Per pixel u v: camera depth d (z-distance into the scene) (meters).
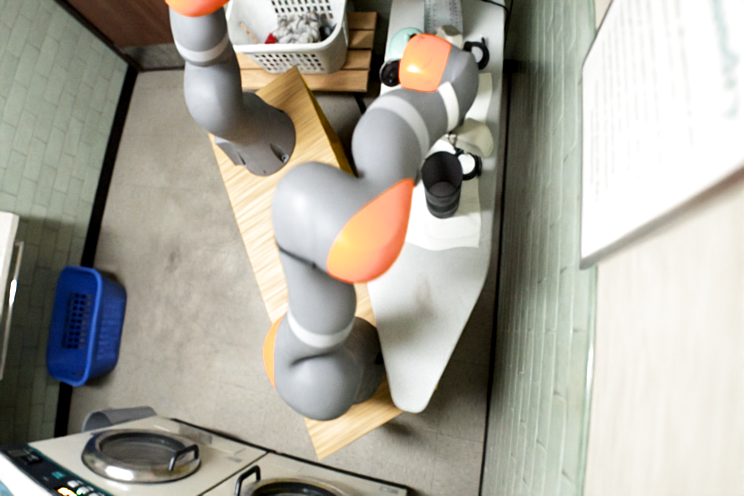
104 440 1.398
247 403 2.010
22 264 1.904
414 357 1.035
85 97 2.221
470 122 0.922
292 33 1.721
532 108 1.225
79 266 2.085
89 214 2.337
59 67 2.016
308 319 0.673
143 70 2.596
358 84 1.711
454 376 1.828
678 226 0.343
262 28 1.817
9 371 1.828
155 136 2.469
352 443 1.866
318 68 1.699
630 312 0.434
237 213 1.425
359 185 0.574
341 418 1.213
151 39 2.248
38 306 2.015
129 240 2.362
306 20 1.700
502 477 1.153
